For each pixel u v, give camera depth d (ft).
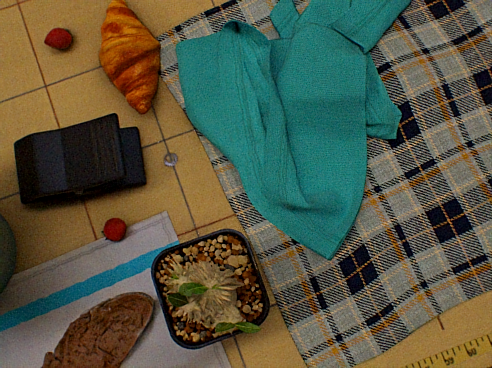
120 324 1.905
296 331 1.943
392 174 2.017
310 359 1.930
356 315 1.949
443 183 2.013
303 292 1.962
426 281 1.966
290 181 1.934
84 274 1.973
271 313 1.956
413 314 1.946
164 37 2.085
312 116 1.984
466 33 2.088
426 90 2.059
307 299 1.959
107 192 2.016
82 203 2.011
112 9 2.028
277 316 1.955
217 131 1.974
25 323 1.952
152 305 1.915
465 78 2.064
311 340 1.939
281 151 1.954
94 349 1.894
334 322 1.948
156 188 2.017
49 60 2.083
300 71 1.953
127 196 2.014
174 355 1.933
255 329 1.514
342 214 1.982
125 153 1.995
